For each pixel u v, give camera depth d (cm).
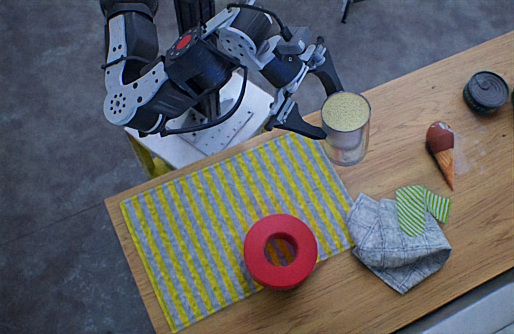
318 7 228.2
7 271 178.2
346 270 106.3
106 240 184.2
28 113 201.2
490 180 115.7
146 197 109.4
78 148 196.8
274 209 109.9
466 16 231.1
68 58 211.5
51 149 196.1
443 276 106.9
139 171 194.7
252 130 151.2
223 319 101.3
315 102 210.0
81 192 190.4
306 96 210.8
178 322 100.3
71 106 203.4
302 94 211.0
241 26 65.9
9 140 196.5
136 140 151.5
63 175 192.4
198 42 67.4
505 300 88.6
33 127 199.1
